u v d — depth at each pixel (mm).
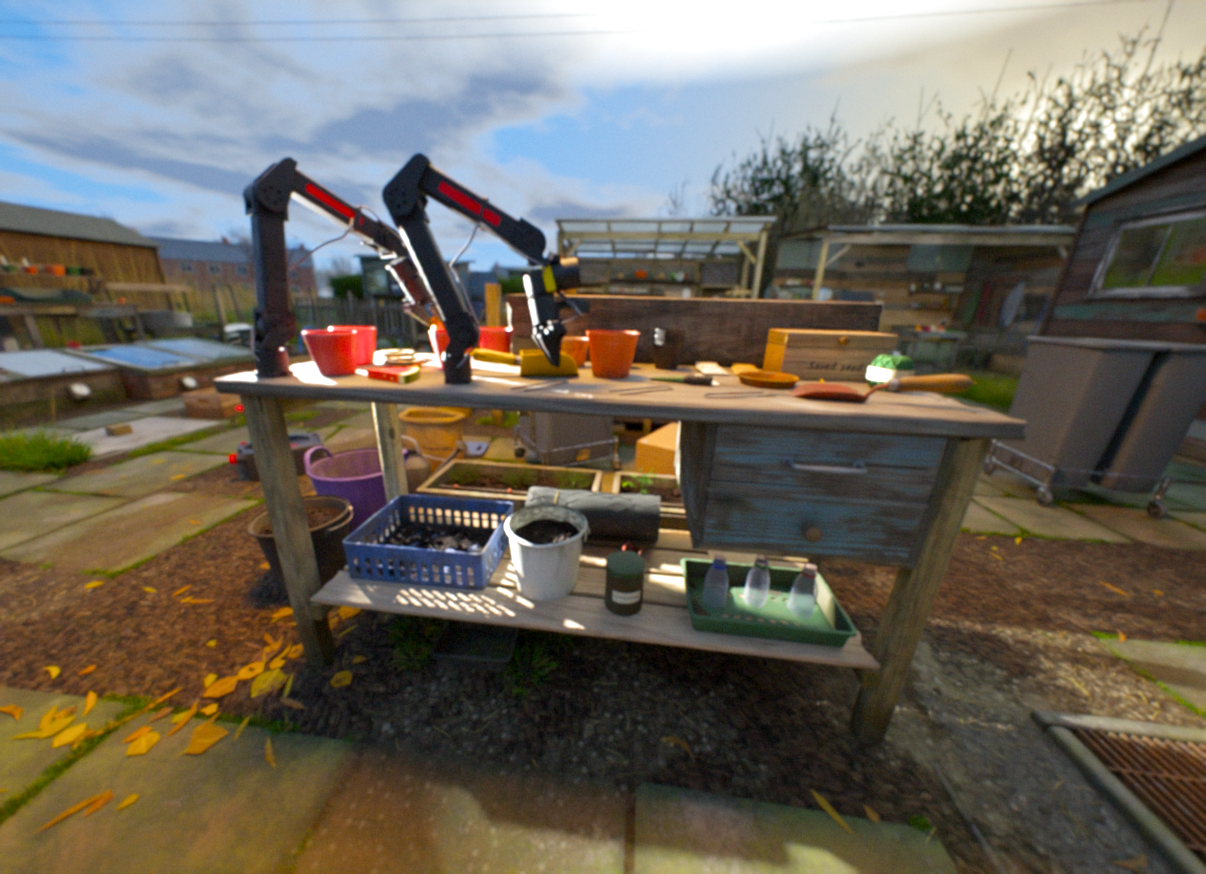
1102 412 2070
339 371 930
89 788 849
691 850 779
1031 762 950
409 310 1171
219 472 2376
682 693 1096
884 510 792
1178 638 1332
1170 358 1950
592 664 1177
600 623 1007
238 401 3512
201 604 1363
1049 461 2221
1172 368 1953
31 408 3290
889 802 865
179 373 4142
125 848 759
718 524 846
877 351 1024
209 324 6595
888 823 829
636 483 1828
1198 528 2025
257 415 914
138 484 2196
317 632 1115
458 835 791
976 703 1090
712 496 829
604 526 1303
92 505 1969
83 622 1276
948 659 1226
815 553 839
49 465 2353
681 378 954
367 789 861
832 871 755
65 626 1259
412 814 821
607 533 1315
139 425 3149
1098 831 825
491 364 1174
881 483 777
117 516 1879
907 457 755
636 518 1292
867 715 964
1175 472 2780
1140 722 1023
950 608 1440
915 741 978
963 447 744
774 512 822
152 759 905
